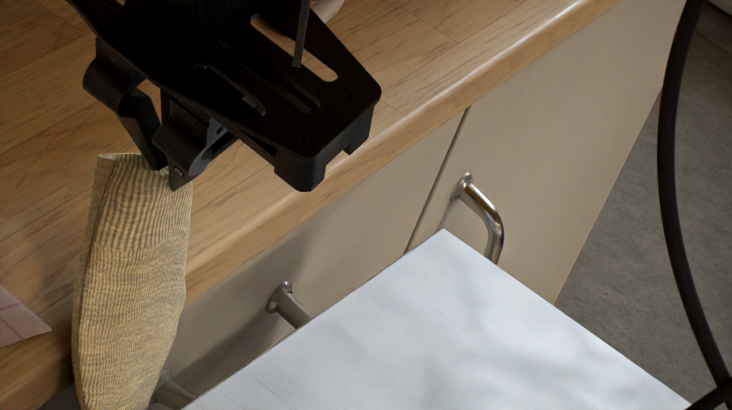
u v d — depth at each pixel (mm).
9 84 925
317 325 899
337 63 677
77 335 774
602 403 919
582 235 1658
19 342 790
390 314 922
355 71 676
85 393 779
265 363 867
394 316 922
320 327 899
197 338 963
